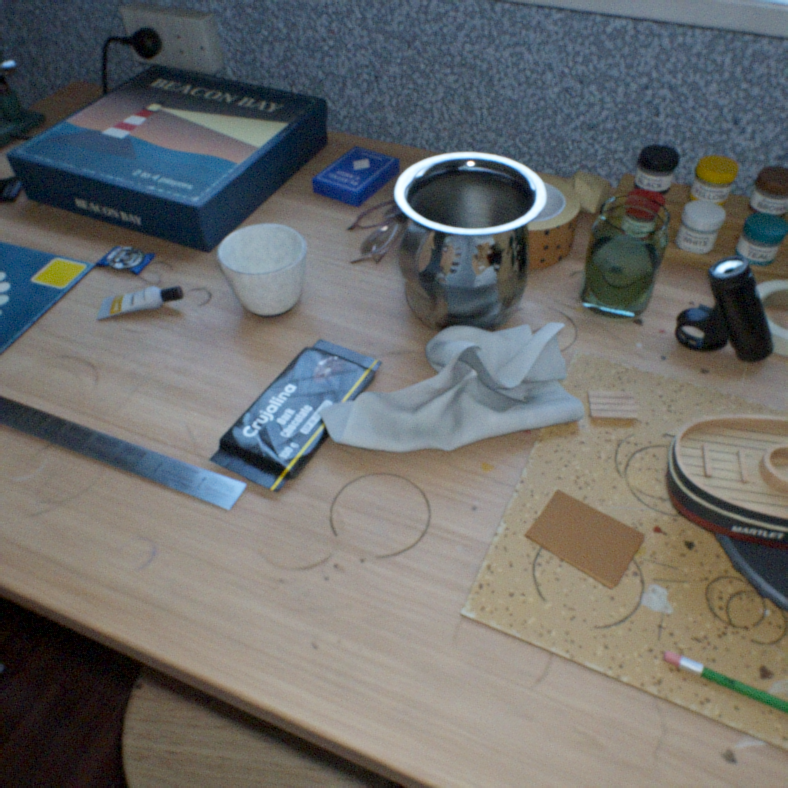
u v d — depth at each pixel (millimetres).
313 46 937
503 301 658
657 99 809
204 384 662
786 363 667
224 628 501
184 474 589
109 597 518
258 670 480
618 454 594
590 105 845
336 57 933
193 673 481
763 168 753
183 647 492
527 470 585
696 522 512
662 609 501
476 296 644
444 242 617
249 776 717
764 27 673
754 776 431
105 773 1136
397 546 543
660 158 771
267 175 854
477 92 889
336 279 764
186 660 486
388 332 706
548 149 902
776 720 450
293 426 607
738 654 479
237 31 966
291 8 913
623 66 800
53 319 728
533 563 528
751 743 444
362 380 644
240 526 557
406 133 966
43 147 845
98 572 532
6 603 1338
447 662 482
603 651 482
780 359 671
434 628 498
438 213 710
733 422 530
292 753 730
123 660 1260
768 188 739
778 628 491
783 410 624
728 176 749
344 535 550
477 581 518
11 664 1259
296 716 460
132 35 977
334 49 928
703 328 658
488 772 435
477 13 825
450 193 694
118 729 1181
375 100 953
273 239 725
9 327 715
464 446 607
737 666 473
